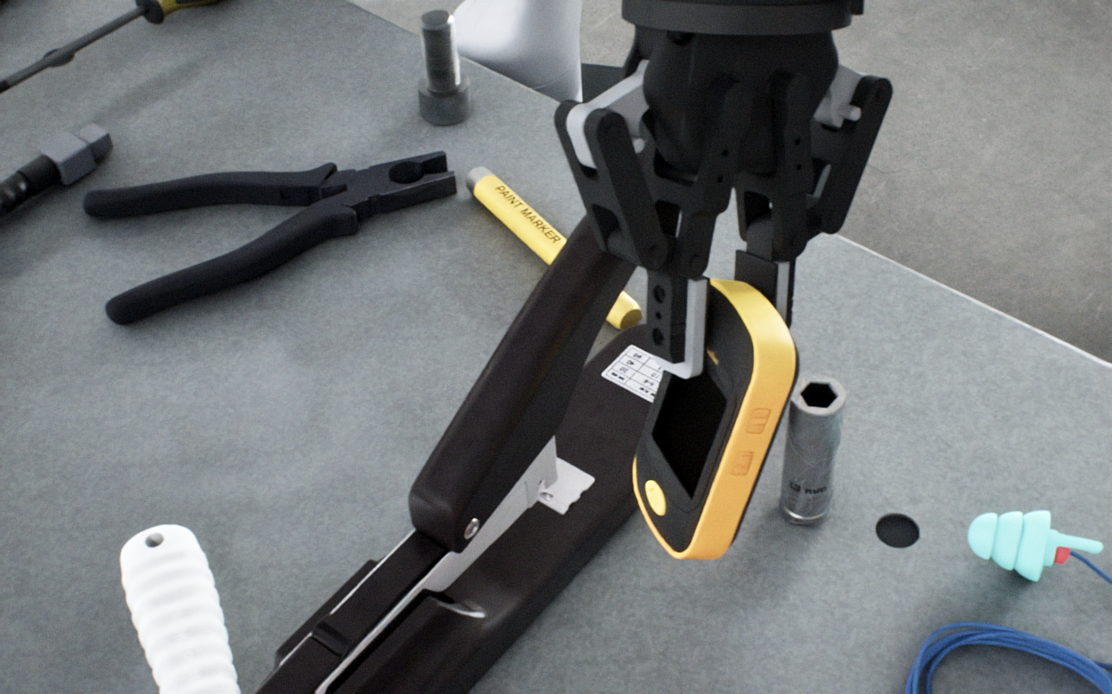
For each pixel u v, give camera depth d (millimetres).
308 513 725
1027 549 668
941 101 1823
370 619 613
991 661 659
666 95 511
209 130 924
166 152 911
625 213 514
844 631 672
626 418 731
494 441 624
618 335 769
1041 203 1697
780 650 666
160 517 727
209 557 710
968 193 1713
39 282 839
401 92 943
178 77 961
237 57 973
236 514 726
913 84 1847
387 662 611
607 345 765
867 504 718
